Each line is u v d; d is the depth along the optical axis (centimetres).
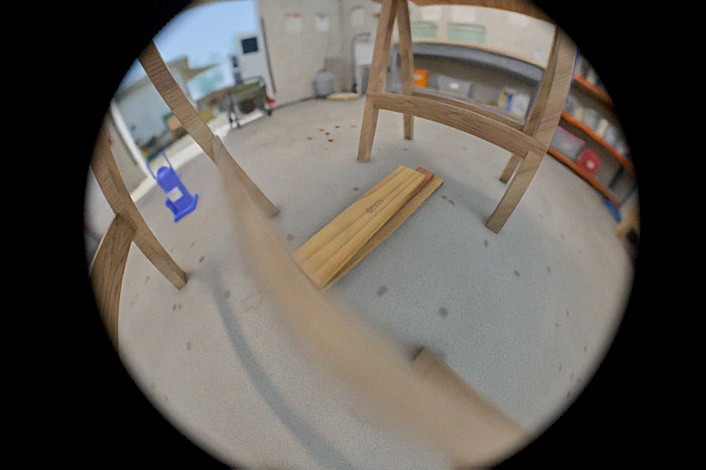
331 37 193.1
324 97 206.1
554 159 98.9
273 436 11.0
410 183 45.3
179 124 252.8
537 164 24.9
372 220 36.2
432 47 111.1
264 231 6.8
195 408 9.6
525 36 54.7
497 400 13.2
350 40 200.4
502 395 13.6
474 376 17.9
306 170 62.2
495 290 28.7
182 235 40.7
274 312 27.7
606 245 28.0
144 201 63.4
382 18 29.5
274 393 17.1
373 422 14.7
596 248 28.9
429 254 36.3
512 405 11.3
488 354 20.1
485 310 26.2
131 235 13.0
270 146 85.5
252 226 7.0
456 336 23.8
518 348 19.0
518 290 27.5
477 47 80.9
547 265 30.1
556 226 39.6
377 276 33.3
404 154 69.9
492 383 15.9
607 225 36.3
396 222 40.7
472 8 67.7
